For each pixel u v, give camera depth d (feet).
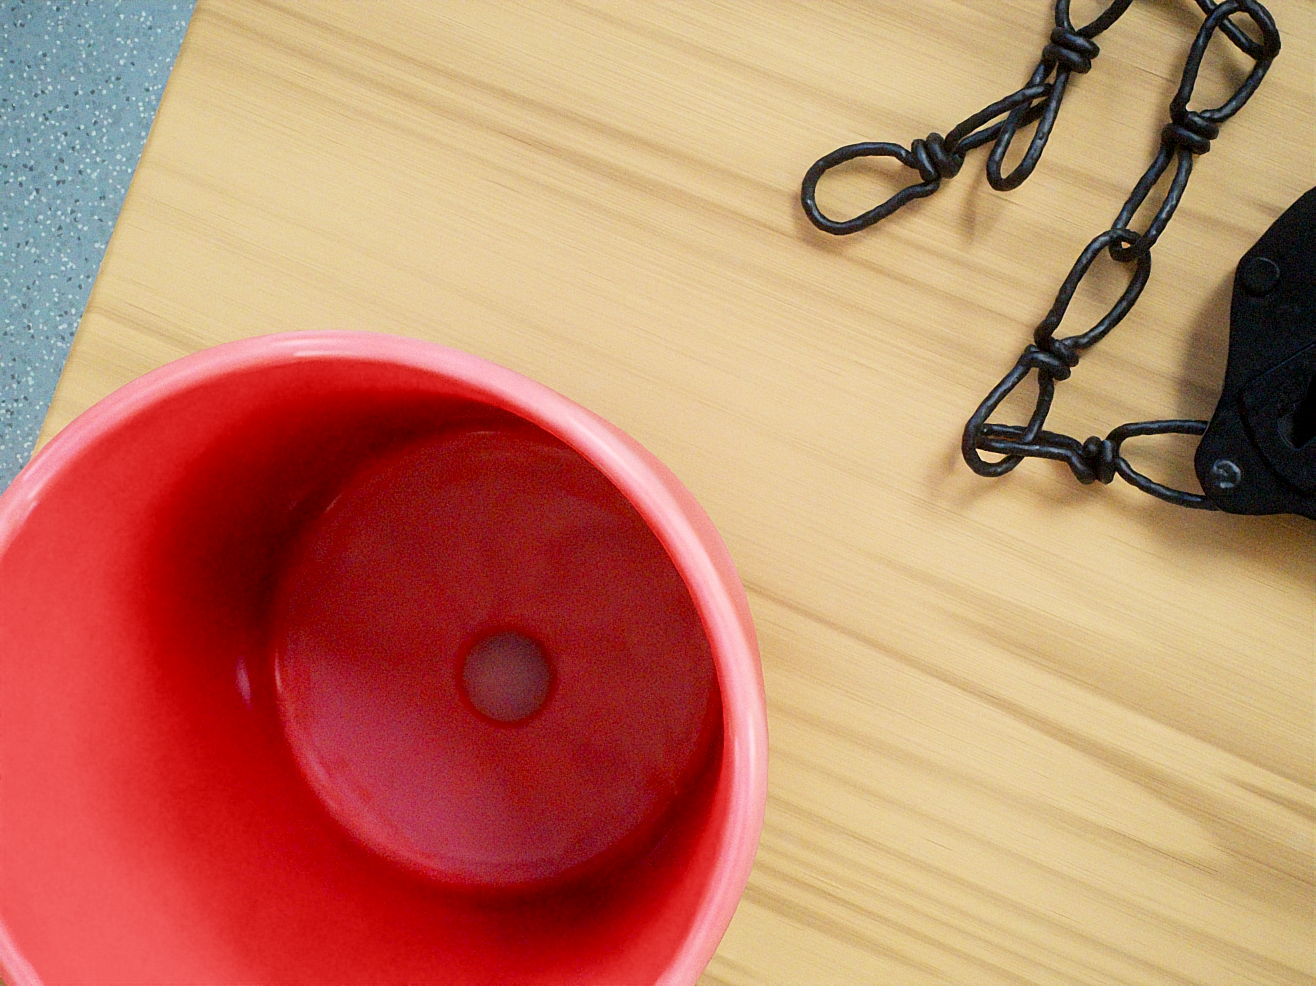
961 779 1.629
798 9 1.612
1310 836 1.599
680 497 1.388
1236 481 1.541
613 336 1.644
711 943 1.338
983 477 1.614
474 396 1.375
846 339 1.621
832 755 1.641
